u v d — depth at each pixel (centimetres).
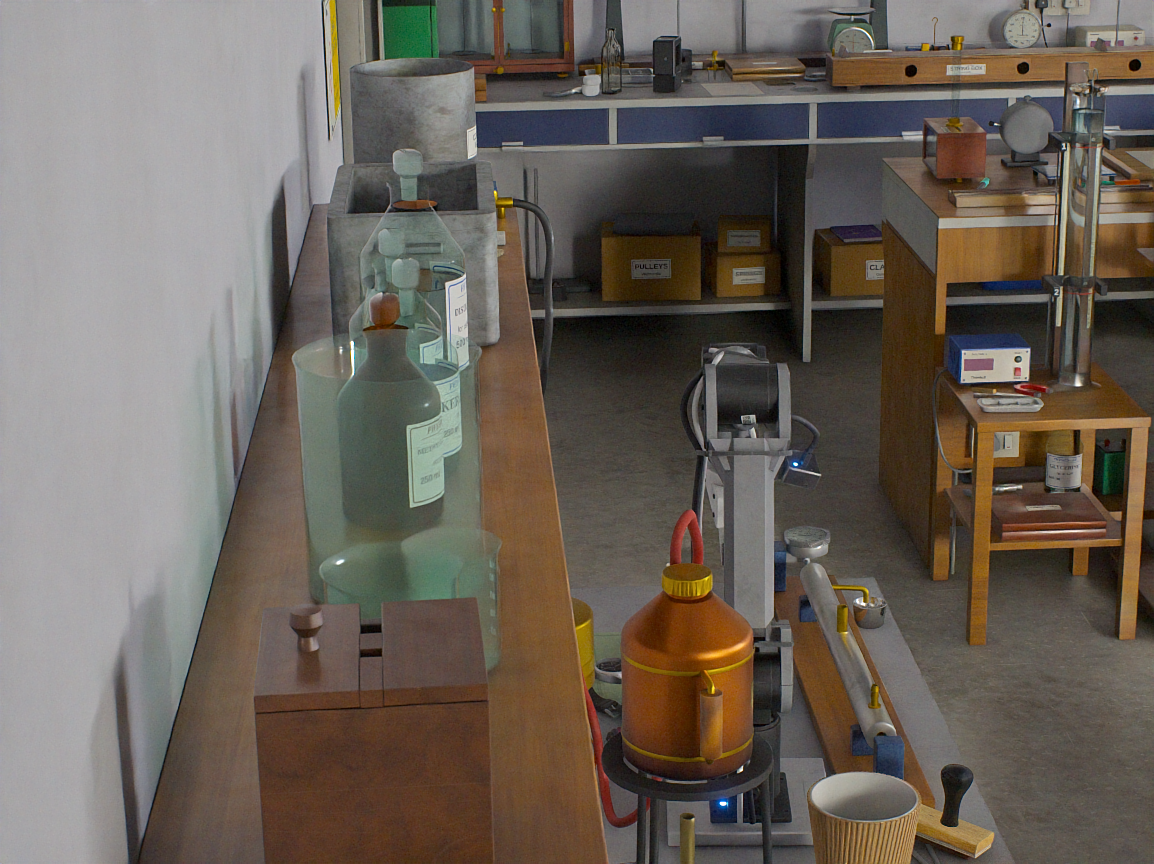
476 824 97.9
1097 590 486.8
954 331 688.8
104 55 103.4
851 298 681.5
